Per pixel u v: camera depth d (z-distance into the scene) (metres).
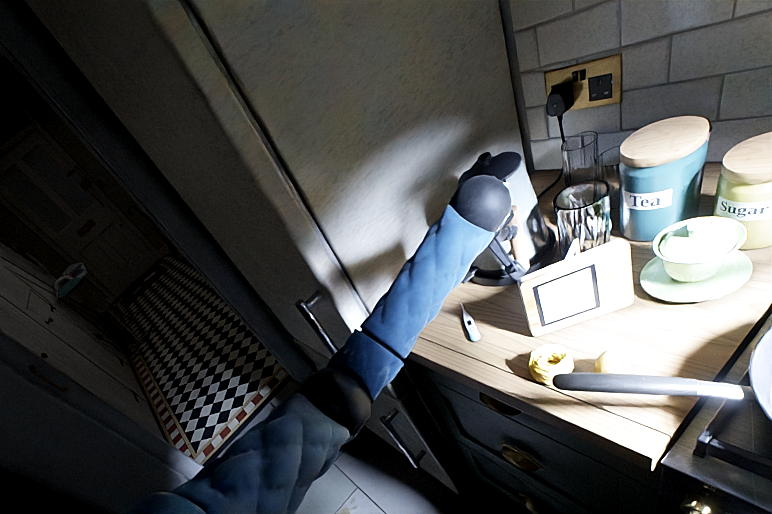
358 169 0.752
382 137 0.755
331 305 0.860
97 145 1.457
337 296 0.833
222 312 3.695
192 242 1.764
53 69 1.322
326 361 1.389
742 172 0.541
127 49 0.633
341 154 0.721
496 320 0.772
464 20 0.759
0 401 1.583
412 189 0.839
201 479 0.310
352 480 1.810
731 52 0.620
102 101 1.297
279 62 0.610
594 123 0.830
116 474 1.964
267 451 0.344
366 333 0.478
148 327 4.494
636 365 0.585
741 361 0.533
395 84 0.729
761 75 0.615
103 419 1.883
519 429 0.835
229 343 3.245
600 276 0.620
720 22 0.606
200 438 2.631
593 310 0.658
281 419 0.378
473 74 0.816
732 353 0.531
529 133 0.945
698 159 0.597
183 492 0.294
